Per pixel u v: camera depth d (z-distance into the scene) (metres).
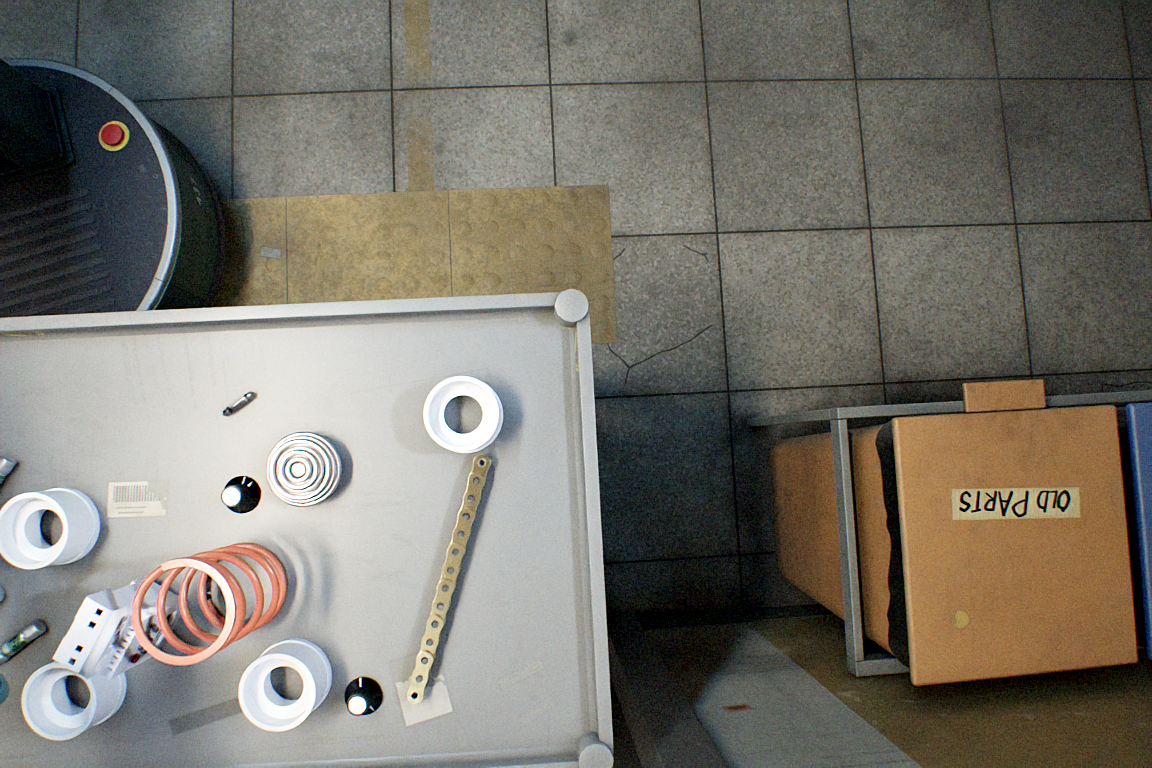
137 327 0.669
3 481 0.657
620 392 1.410
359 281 1.398
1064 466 0.872
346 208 1.409
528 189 1.431
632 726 0.942
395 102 1.433
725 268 1.440
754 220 1.452
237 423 0.673
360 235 1.405
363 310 0.666
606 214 1.436
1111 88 1.519
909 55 1.499
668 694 0.913
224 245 1.319
